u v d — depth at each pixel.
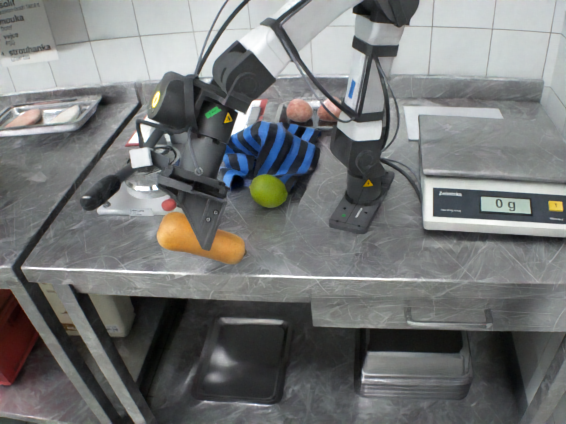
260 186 0.884
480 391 1.344
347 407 1.333
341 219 0.870
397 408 1.322
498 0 1.098
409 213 0.891
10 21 1.209
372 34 0.694
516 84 1.206
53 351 1.053
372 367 1.281
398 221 0.875
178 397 1.379
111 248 0.858
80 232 0.898
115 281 0.829
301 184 0.977
